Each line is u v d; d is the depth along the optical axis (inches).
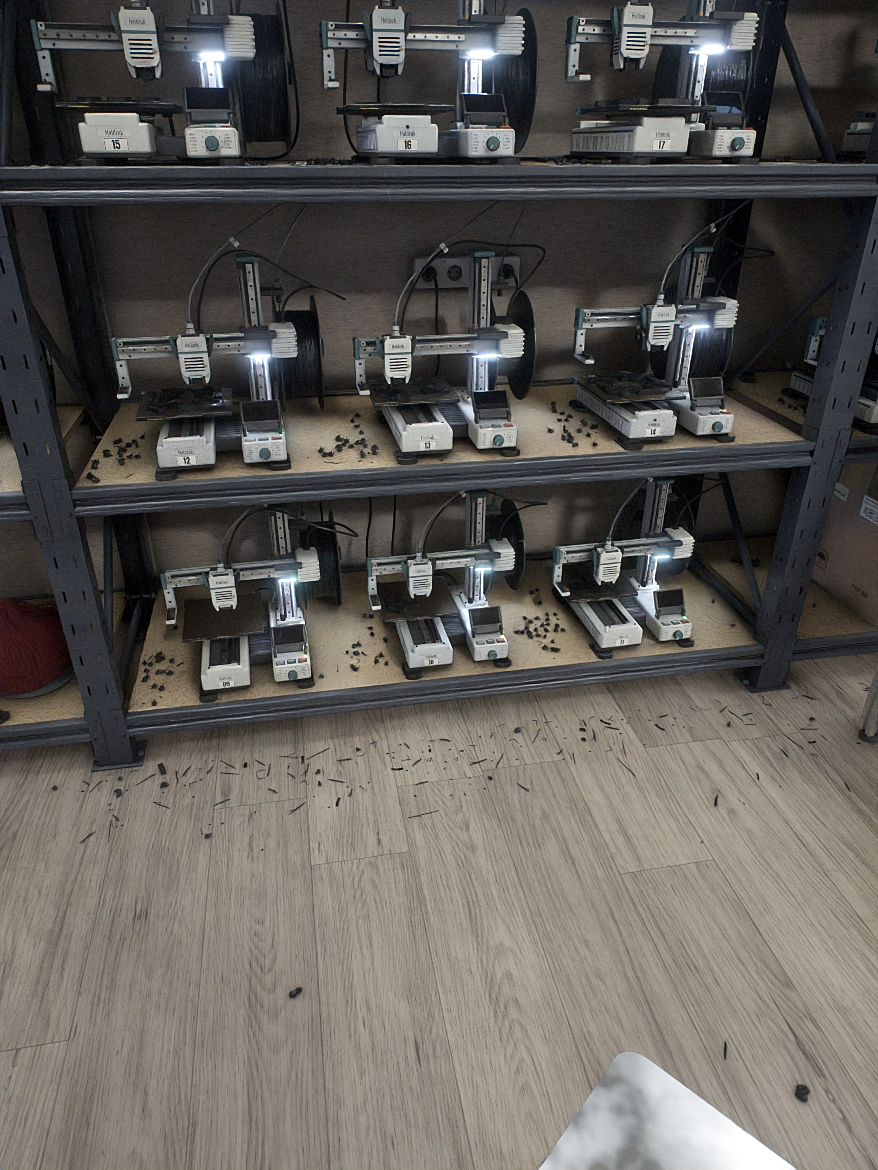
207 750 70.94
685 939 54.06
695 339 71.87
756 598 79.21
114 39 51.26
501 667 73.38
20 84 62.28
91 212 70.80
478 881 58.32
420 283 77.27
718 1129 15.00
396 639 77.64
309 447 65.26
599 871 59.13
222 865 59.60
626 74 73.29
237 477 59.17
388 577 88.80
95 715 66.12
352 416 72.75
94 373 75.41
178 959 52.71
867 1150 42.71
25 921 55.29
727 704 76.83
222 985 51.08
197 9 52.49
